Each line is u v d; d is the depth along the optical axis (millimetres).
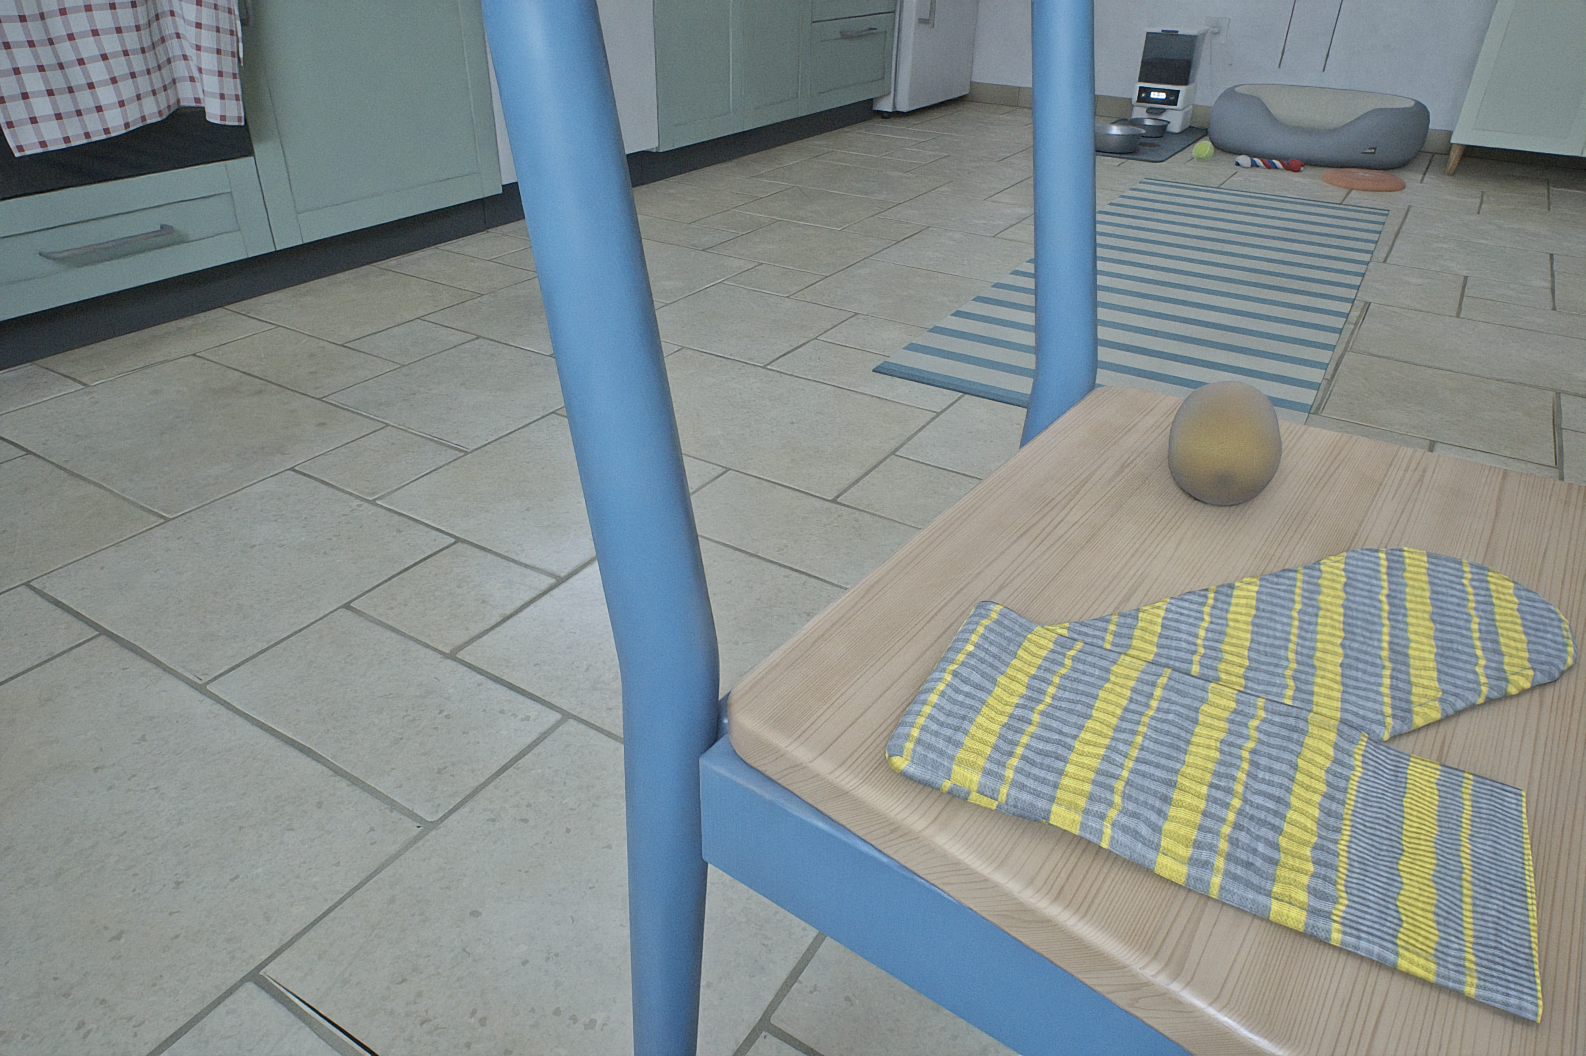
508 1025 744
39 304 1691
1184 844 294
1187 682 351
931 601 406
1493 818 307
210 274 1987
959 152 3498
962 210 2815
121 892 836
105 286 1768
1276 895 281
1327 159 3367
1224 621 390
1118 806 302
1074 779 310
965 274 2317
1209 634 383
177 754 971
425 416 1618
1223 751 322
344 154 2084
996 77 4356
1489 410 1727
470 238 2478
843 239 2541
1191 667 366
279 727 1006
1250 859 291
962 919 313
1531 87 3110
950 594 411
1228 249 2519
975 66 4383
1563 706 359
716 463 1505
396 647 1117
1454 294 2267
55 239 1690
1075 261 571
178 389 1687
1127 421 555
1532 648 380
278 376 1741
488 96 2337
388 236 2302
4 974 770
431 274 2233
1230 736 328
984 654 355
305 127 1998
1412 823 305
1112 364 1854
